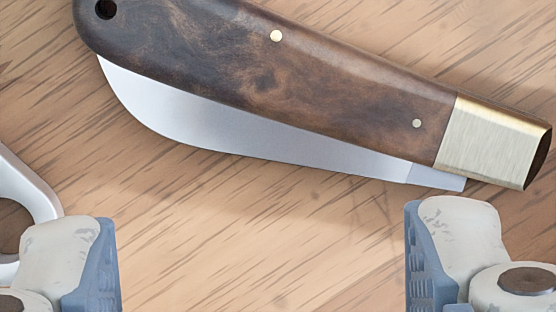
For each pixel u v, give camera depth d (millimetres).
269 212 338
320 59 316
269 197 337
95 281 197
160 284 343
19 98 335
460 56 329
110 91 334
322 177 336
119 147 336
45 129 336
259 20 316
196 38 316
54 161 337
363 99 318
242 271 341
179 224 339
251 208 338
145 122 327
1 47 332
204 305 343
